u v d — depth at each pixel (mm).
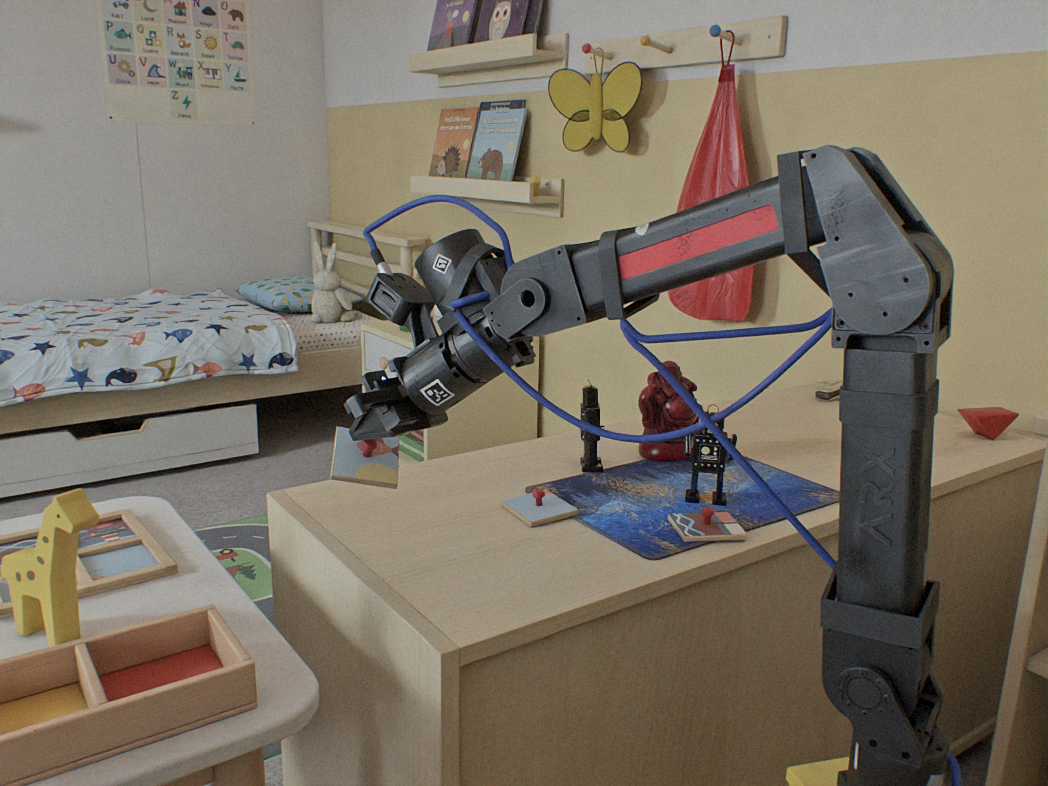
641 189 1972
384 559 861
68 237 2926
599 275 636
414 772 773
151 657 730
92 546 930
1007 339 1351
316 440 2823
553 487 1050
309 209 3375
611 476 1090
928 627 573
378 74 2940
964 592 1220
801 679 1029
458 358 721
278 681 717
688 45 1780
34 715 657
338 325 2765
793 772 650
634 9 1917
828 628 586
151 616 813
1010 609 1320
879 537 560
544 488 1046
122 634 712
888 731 568
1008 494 1231
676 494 1036
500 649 736
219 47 3062
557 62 2139
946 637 1219
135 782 610
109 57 2877
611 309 633
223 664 725
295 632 1002
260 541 2073
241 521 2182
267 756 1339
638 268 618
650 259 612
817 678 1049
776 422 1339
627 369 2091
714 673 929
